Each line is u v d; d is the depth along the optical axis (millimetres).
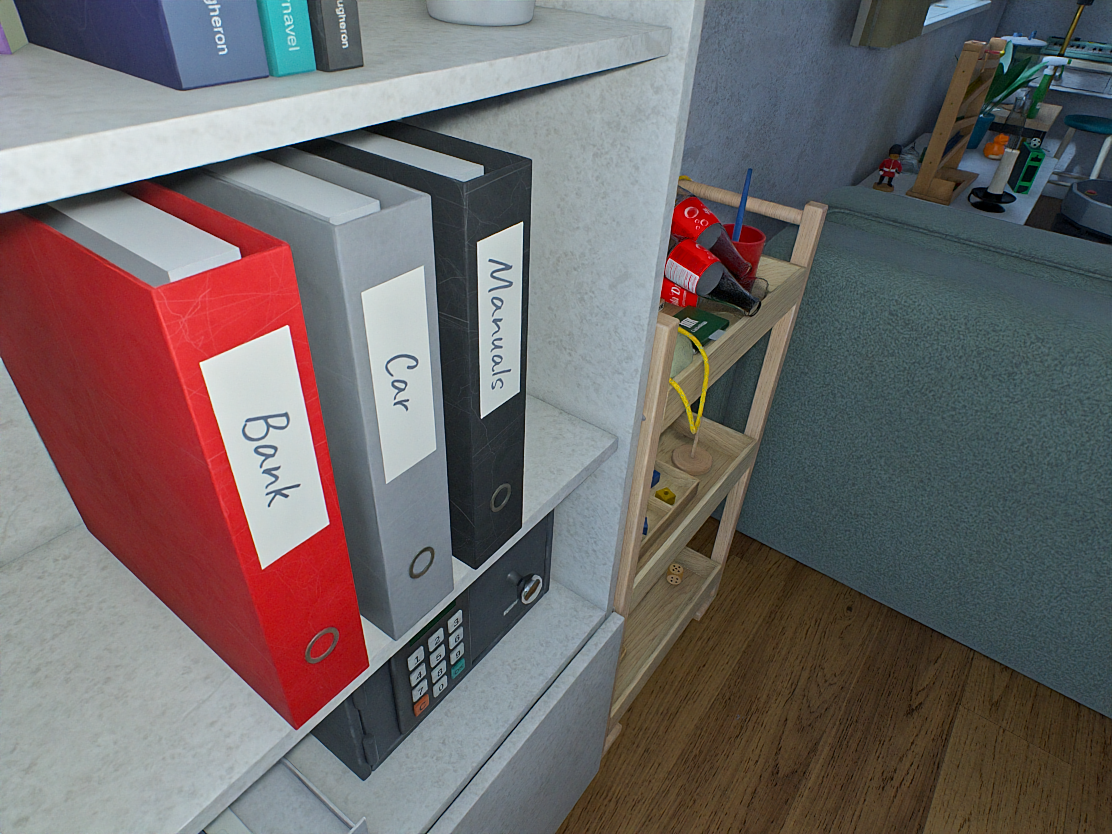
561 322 698
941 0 2947
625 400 695
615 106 555
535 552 823
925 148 2683
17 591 533
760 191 1720
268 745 449
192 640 507
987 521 1128
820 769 1223
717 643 1419
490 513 554
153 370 306
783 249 1133
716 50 1249
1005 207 2302
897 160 2324
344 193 390
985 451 1078
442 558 521
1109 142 3375
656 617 1300
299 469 365
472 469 506
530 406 758
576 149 595
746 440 1167
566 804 1035
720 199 1009
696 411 1375
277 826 660
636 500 783
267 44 304
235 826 656
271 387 329
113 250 331
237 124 272
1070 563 1080
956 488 1134
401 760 720
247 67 300
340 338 366
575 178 609
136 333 298
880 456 1190
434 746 734
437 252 420
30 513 553
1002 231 1074
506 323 468
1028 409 1015
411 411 422
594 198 607
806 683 1357
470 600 735
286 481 361
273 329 318
